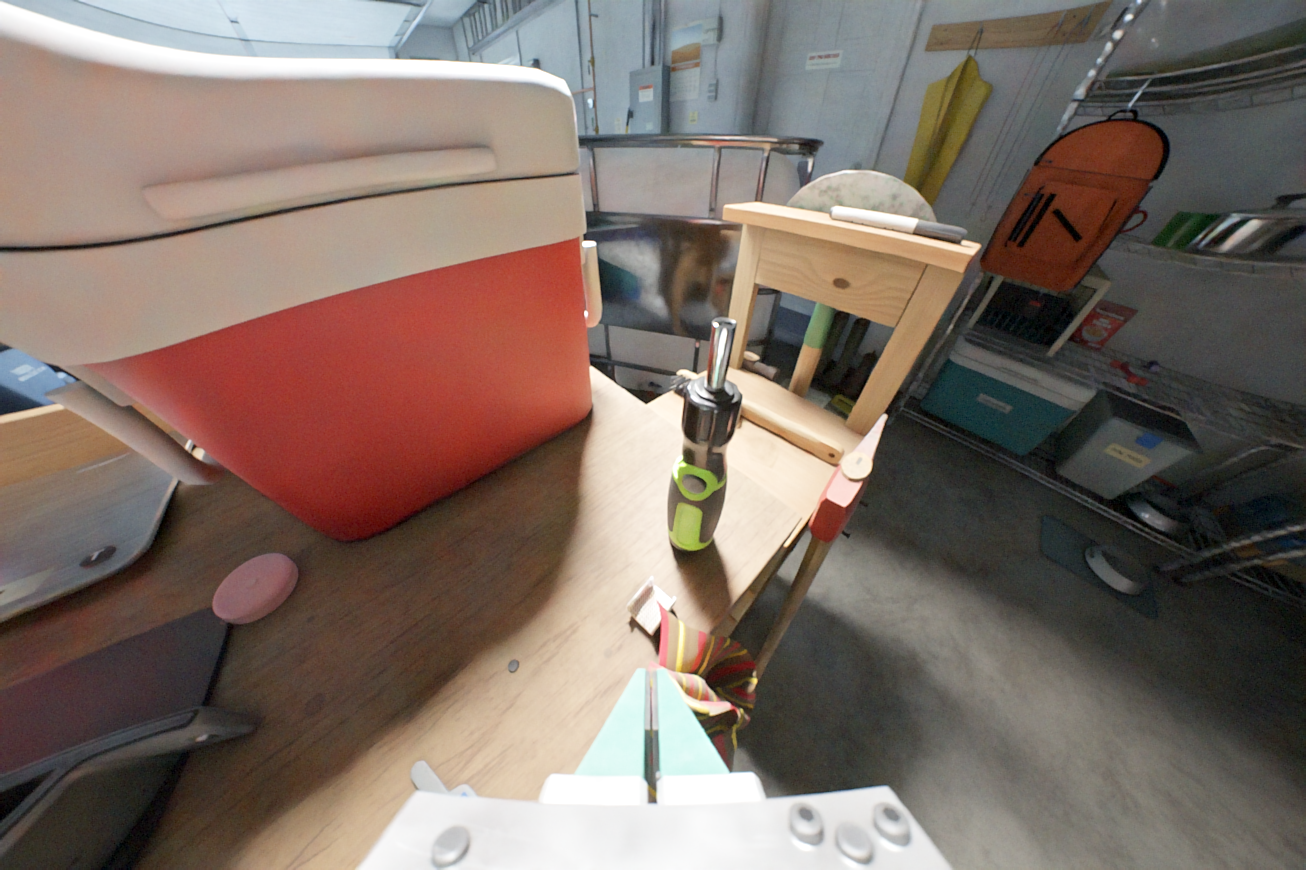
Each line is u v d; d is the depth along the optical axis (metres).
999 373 1.223
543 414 0.297
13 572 0.187
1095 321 1.090
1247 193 0.805
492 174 0.169
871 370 2.000
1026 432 1.237
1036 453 1.517
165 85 0.084
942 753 0.714
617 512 0.264
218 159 0.098
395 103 0.126
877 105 1.454
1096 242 0.772
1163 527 0.983
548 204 0.198
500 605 0.208
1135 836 0.584
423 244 0.163
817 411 0.520
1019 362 1.167
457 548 0.237
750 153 0.934
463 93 0.141
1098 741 0.697
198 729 0.121
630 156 1.015
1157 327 1.038
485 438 0.265
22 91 0.073
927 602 1.002
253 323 0.132
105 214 0.087
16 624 0.178
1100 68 0.693
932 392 1.466
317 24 2.358
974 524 1.218
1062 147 0.746
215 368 0.129
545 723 0.162
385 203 0.143
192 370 0.123
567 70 2.650
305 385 0.160
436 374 0.209
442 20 3.389
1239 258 0.753
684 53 1.887
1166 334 1.027
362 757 0.145
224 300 0.118
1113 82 0.699
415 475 0.236
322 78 0.108
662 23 1.860
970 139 1.212
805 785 0.688
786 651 0.911
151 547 0.221
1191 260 0.917
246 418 0.147
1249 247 0.745
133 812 0.117
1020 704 0.774
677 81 2.017
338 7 2.148
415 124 0.135
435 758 0.148
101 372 0.111
